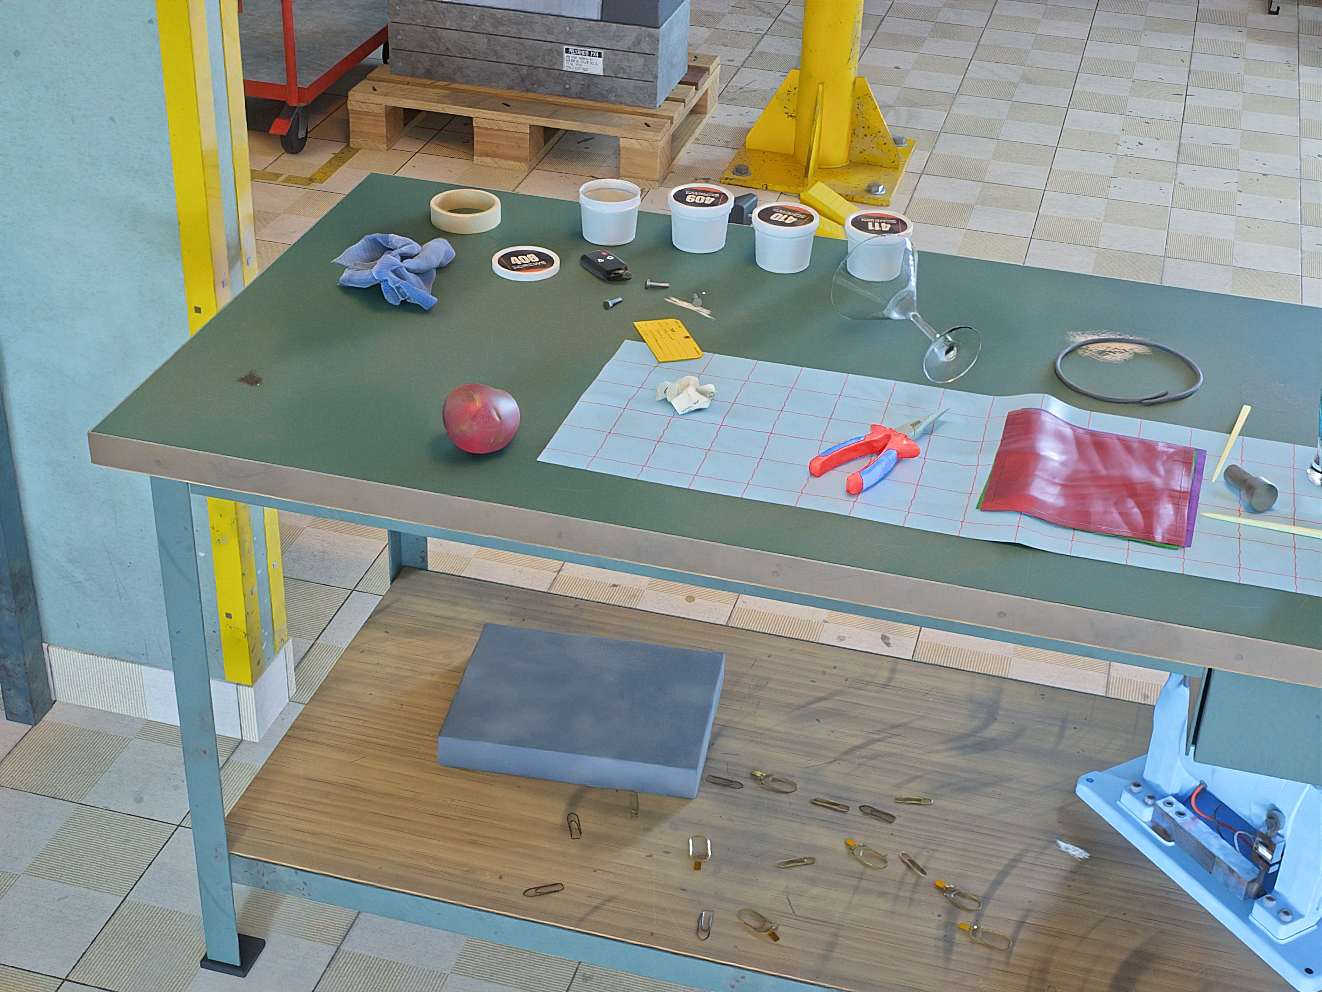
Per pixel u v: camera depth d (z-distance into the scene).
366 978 2.476
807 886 2.365
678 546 1.911
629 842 2.421
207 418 2.070
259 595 2.795
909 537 1.919
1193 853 2.391
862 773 2.551
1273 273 4.417
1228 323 2.356
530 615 2.829
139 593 2.789
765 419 2.107
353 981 2.471
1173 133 5.156
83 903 2.572
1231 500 1.996
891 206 4.668
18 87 2.417
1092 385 2.206
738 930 2.297
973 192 4.761
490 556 3.313
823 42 4.648
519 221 2.540
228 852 2.373
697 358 2.226
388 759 2.541
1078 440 2.083
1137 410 2.160
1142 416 2.148
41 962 2.479
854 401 2.150
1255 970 2.271
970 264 2.475
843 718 2.649
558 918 2.303
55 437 2.685
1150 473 2.031
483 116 4.729
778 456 2.043
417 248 2.353
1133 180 4.864
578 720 2.544
